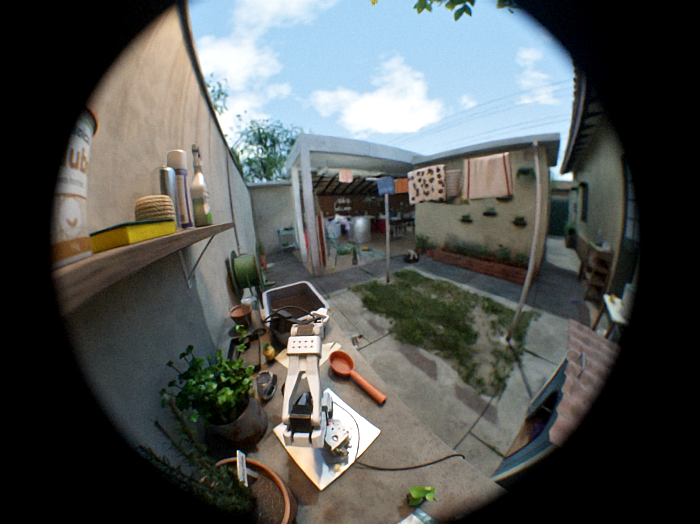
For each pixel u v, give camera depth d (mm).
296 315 652
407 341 1482
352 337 1589
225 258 996
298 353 225
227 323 673
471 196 1129
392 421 279
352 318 1944
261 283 1036
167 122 304
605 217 916
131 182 196
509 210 2329
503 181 874
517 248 2290
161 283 293
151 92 181
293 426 147
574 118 859
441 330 1542
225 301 804
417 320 1759
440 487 104
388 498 108
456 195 1551
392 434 247
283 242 5555
